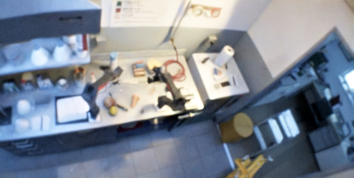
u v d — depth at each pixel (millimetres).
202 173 2435
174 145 2491
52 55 1039
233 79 2055
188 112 1667
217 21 1767
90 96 1070
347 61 3057
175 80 1856
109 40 1527
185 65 2009
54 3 523
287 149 3191
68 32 643
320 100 3113
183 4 1444
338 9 1112
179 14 1535
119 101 1559
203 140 2679
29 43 1005
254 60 2033
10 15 454
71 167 1880
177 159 2412
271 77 1854
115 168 2078
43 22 549
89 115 1387
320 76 3230
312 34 1373
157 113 1637
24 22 506
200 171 2439
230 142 2750
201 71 1941
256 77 2040
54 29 599
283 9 1587
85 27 659
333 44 3294
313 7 1308
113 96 1559
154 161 2293
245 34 2093
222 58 1950
